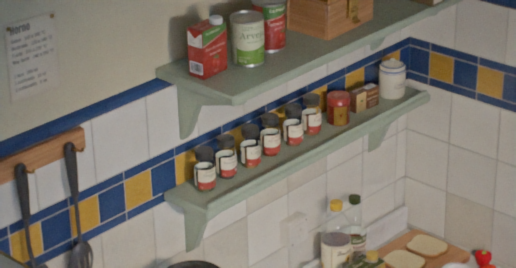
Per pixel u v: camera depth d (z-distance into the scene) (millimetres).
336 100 3026
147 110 2661
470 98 3259
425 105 3370
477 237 3406
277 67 2634
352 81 3191
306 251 3261
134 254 2765
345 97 3037
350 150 3276
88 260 2601
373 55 3226
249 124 2843
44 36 2400
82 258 2586
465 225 3420
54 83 2453
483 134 3268
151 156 2712
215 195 2753
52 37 2415
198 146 2820
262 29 2621
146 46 2613
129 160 2665
